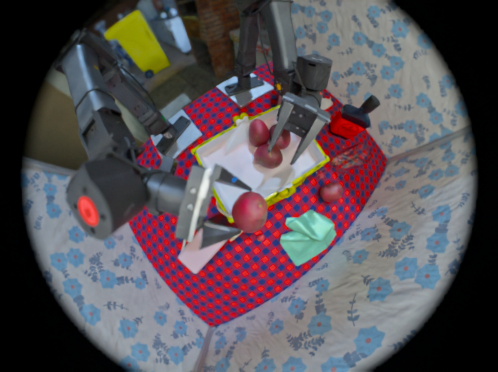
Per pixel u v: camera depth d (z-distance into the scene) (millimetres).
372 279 163
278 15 124
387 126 349
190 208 138
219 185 385
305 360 85
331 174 427
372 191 409
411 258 112
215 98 499
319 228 363
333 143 450
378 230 258
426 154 206
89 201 53
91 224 55
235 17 786
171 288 353
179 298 345
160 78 1661
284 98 197
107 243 254
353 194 410
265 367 99
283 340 162
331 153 442
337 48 296
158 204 133
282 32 154
